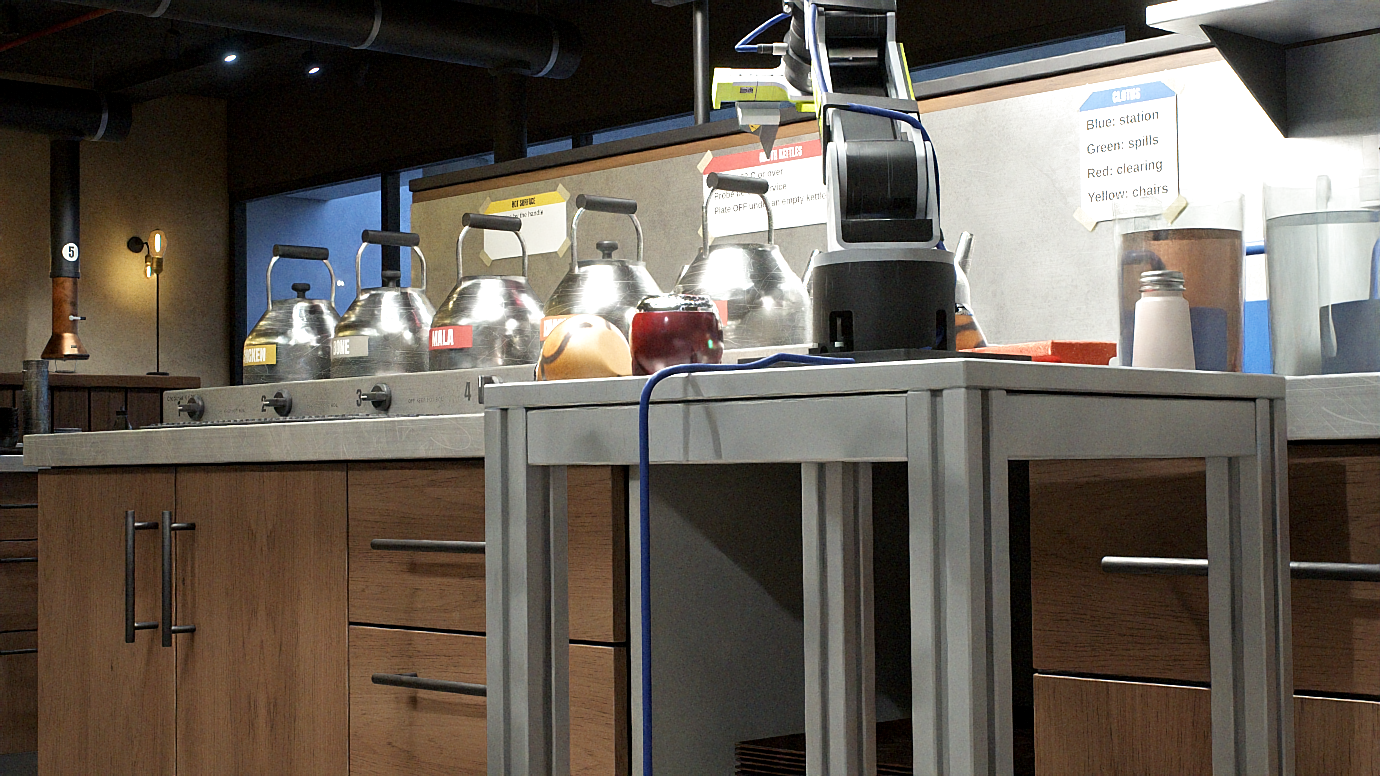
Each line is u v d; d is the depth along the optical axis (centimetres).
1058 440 116.4
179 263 1155.1
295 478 240.6
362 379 264.3
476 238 322.7
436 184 330.1
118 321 1128.2
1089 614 157.9
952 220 252.1
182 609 259.2
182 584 259.3
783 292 230.1
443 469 219.3
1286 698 134.8
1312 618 144.0
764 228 275.6
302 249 304.2
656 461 125.3
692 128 286.1
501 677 134.3
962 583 109.4
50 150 1012.9
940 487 111.4
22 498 552.6
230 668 250.4
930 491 111.1
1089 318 236.9
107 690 273.3
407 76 1049.5
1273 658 133.7
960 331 193.3
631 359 212.5
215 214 1172.0
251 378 298.5
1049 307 241.1
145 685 265.8
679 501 202.5
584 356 208.2
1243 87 222.6
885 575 222.9
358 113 1081.5
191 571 257.8
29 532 553.6
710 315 201.1
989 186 248.0
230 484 251.3
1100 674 159.4
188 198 1160.6
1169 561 147.7
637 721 198.8
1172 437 125.7
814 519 158.8
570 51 870.2
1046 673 161.8
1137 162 232.2
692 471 203.9
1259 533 133.3
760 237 276.5
